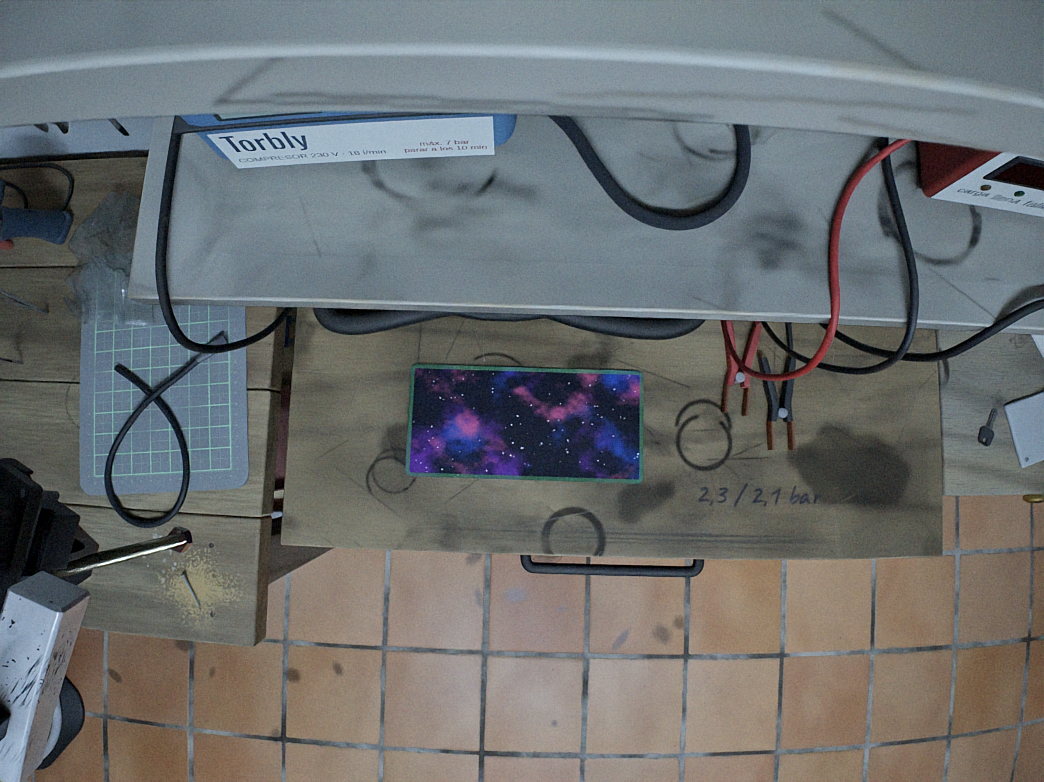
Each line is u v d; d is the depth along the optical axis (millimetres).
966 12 92
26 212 652
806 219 389
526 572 1521
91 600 666
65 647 225
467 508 679
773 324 705
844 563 1520
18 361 693
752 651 1493
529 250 386
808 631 1498
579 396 693
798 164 394
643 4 91
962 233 388
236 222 390
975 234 387
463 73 96
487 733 1470
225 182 393
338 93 102
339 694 1483
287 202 391
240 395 694
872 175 393
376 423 692
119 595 667
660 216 380
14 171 736
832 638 1495
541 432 688
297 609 1511
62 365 702
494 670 1491
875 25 91
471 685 1486
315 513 679
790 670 1486
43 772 1447
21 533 280
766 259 385
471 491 682
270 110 108
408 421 690
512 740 1468
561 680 1487
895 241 387
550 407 692
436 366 698
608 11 91
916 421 690
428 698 1482
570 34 90
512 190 392
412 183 392
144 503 681
